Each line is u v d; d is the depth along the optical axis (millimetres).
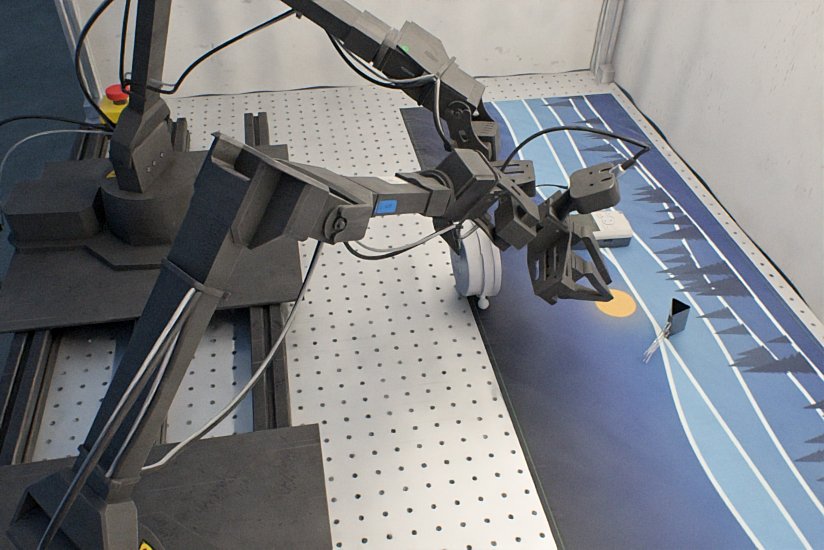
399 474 766
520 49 1452
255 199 462
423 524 723
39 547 432
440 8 1365
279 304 899
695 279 1012
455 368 880
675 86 1261
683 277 1015
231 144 485
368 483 757
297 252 967
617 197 733
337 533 714
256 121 1254
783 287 1005
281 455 726
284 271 937
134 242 952
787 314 963
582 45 1475
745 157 1082
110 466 483
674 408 839
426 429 810
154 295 484
